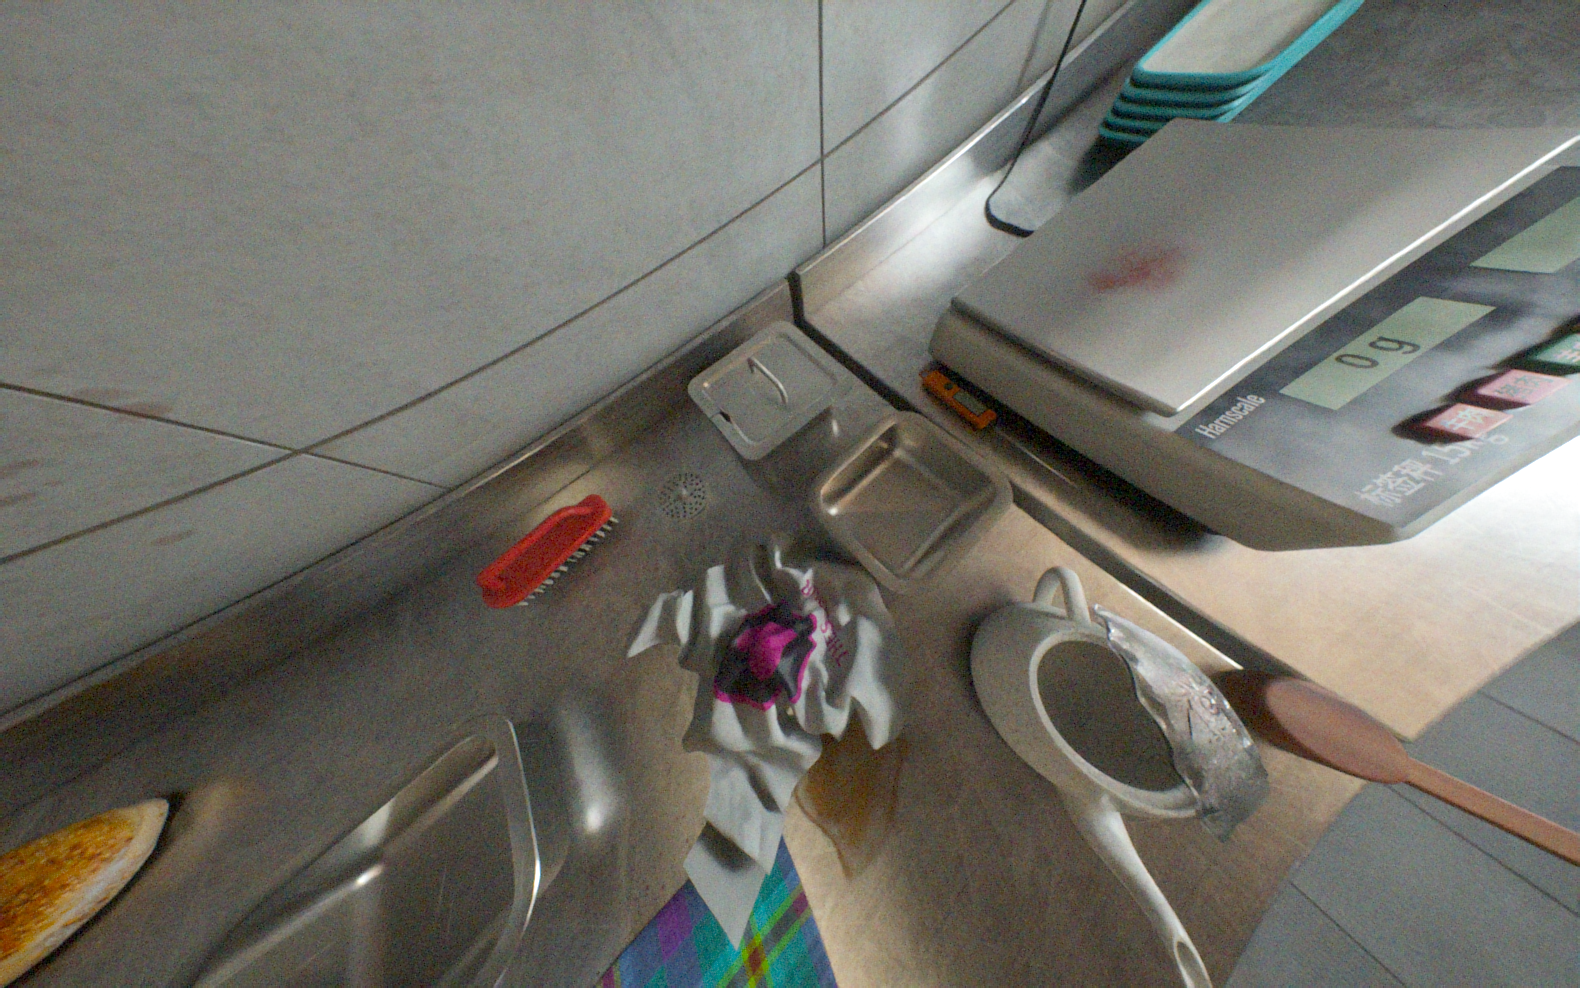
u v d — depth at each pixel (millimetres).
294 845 369
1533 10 556
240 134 231
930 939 284
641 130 307
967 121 539
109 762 422
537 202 297
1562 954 852
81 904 367
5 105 213
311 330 284
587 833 333
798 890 299
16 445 275
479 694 392
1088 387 351
